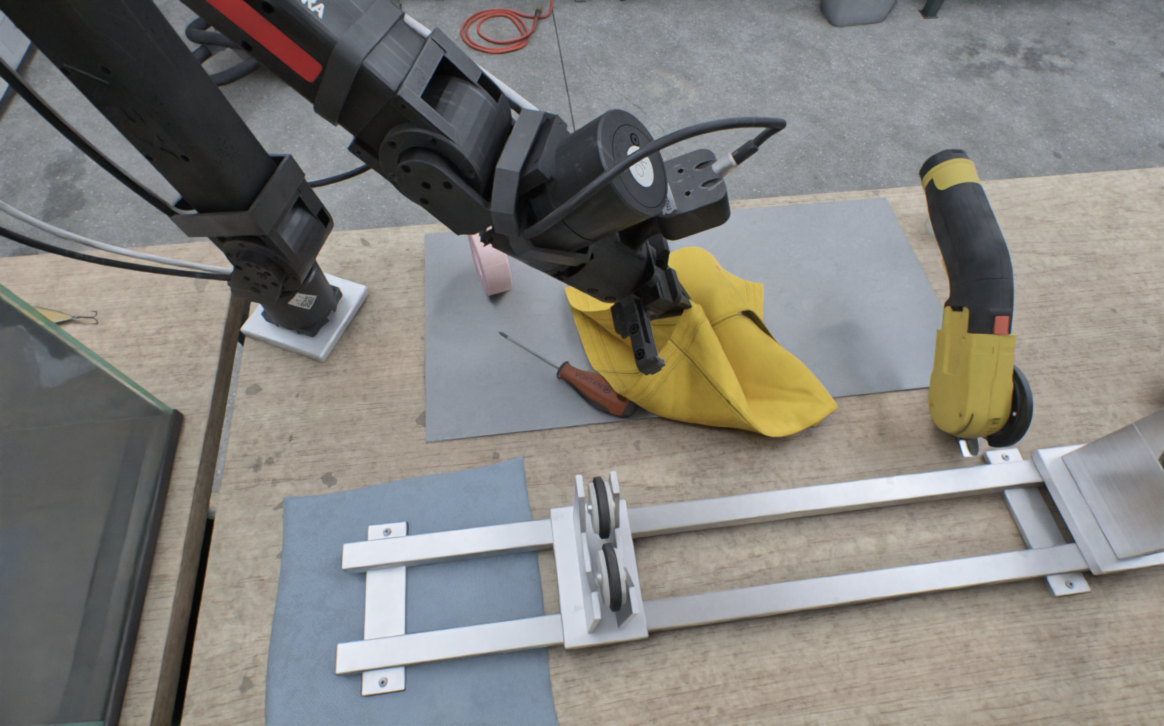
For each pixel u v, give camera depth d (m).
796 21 2.209
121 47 0.322
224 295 0.585
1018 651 0.447
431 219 1.689
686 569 0.470
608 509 0.349
